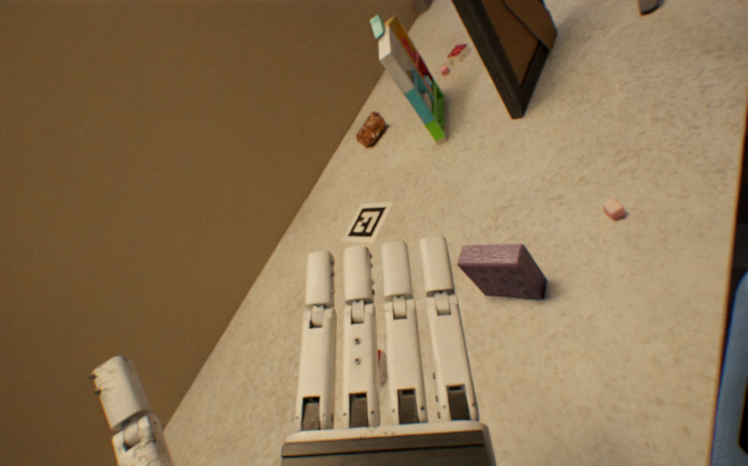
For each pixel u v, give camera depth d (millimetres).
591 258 376
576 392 318
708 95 398
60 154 571
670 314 309
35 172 552
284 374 567
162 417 684
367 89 990
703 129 380
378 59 1013
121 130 622
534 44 584
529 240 433
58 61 564
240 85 757
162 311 677
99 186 605
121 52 618
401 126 786
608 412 297
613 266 358
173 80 673
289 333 617
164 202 671
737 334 544
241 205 769
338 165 869
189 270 705
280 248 812
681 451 260
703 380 273
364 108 967
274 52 804
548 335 359
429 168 637
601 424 296
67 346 586
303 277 688
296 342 593
